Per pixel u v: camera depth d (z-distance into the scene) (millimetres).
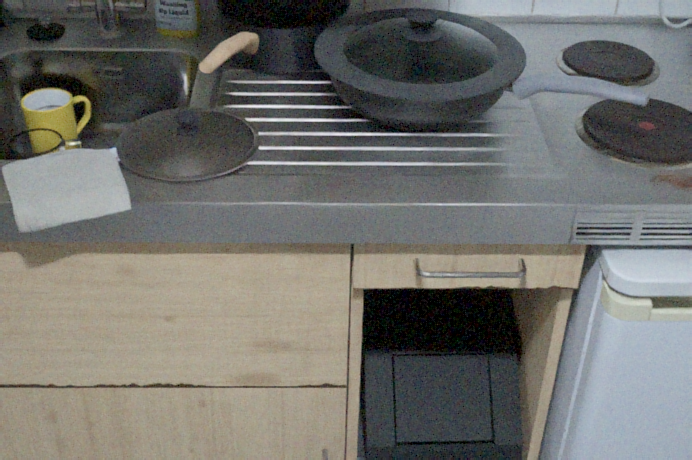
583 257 1301
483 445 1545
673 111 1409
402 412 1551
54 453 1519
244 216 1227
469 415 1554
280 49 1477
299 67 1510
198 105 1426
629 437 1399
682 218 1241
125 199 1206
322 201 1220
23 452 1516
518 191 1247
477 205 1222
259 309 1347
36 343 1378
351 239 1251
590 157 1321
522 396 1614
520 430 1549
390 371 1565
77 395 1443
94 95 1624
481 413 1556
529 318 1563
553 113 1424
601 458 1425
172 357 1399
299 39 1468
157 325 1362
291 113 1417
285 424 1488
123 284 1316
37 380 1422
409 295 1700
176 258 1290
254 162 1298
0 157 1530
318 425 1490
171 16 1599
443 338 1608
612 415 1370
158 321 1357
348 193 1237
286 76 1517
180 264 1297
